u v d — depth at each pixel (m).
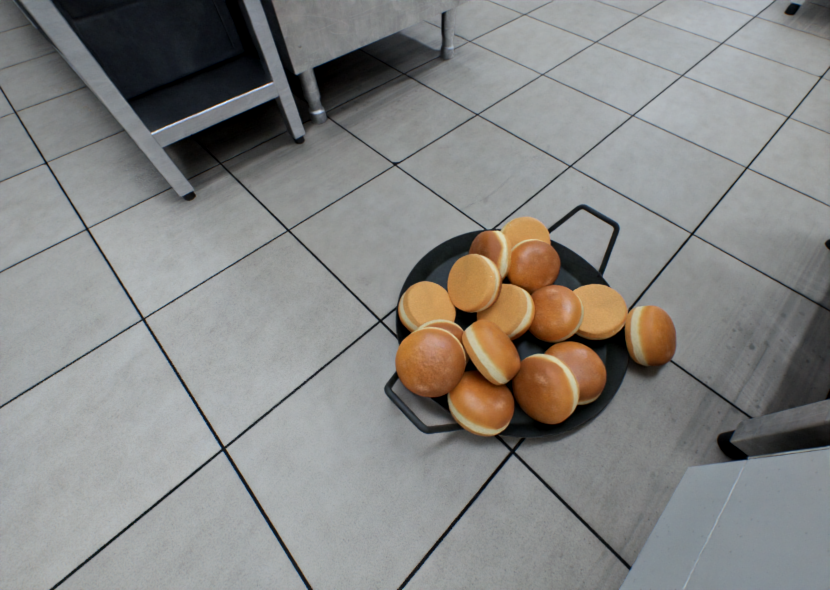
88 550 0.455
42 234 0.735
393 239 0.728
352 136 0.910
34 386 0.568
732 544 0.339
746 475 0.393
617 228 0.615
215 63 0.781
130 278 0.676
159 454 0.514
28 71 1.083
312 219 0.757
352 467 0.505
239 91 0.731
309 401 0.554
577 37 1.202
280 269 0.688
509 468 0.504
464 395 0.480
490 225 0.750
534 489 0.491
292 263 0.695
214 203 0.783
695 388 0.565
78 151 0.877
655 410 0.547
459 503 0.482
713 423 0.537
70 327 0.622
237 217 0.761
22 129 0.926
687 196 0.796
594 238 0.730
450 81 1.052
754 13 1.307
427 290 0.590
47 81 1.051
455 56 1.131
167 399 0.556
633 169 0.844
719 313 0.638
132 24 0.646
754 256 0.706
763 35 1.213
